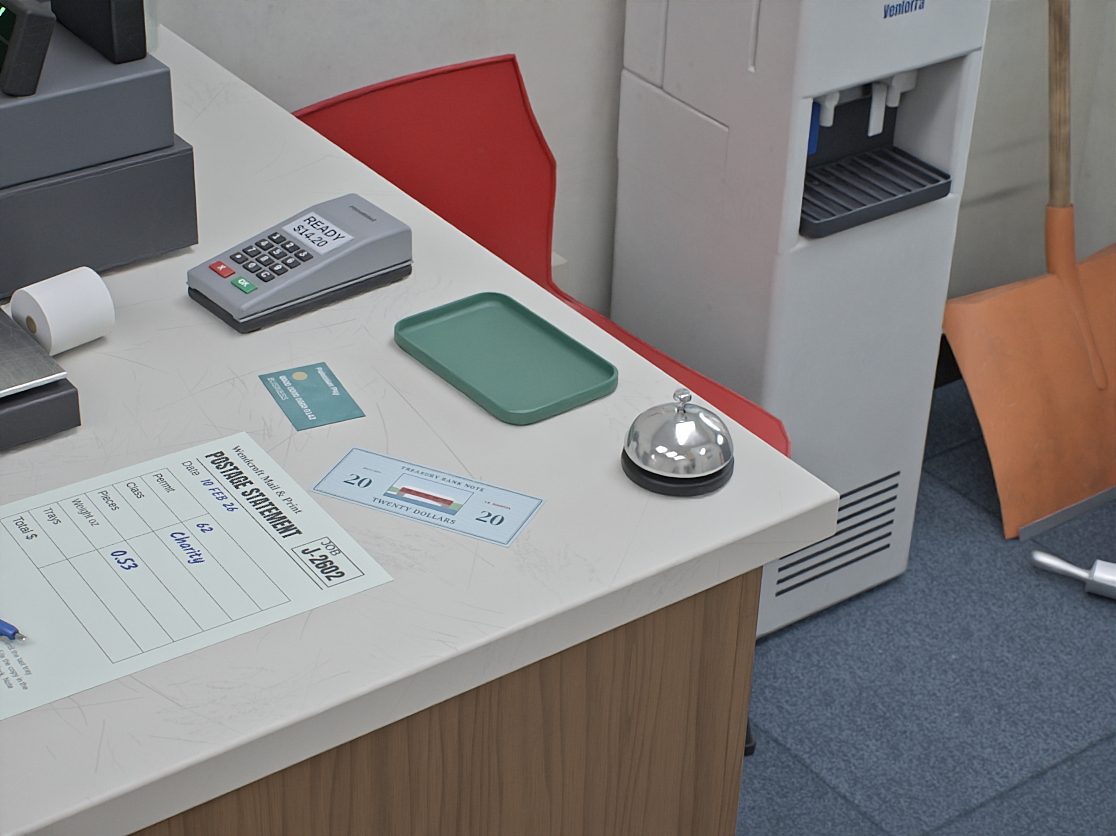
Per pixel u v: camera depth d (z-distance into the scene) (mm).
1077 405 3243
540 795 1541
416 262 1852
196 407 1643
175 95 2124
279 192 1954
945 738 2823
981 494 3310
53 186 1738
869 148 2806
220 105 2108
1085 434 3253
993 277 3538
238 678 1374
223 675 1376
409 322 1745
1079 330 3263
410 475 1575
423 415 1645
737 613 1584
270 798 1376
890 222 2725
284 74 2534
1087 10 3374
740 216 2674
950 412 3508
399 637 1415
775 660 2948
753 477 1591
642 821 1629
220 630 1413
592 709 1533
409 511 1536
